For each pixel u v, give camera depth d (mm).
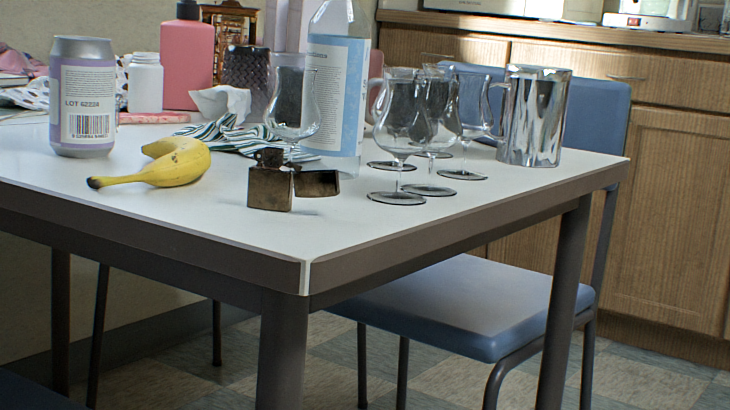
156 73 1251
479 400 2188
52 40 1868
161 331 2312
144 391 2084
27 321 1956
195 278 750
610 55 2470
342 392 2168
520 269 1631
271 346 704
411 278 1522
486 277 1564
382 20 2832
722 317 2432
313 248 667
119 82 1329
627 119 1532
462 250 946
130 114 1188
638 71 2435
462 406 2147
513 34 2637
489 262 1659
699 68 2348
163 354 2301
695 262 2436
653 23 2469
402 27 2837
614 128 1526
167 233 703
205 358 2298
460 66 1680
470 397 2201
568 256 1252
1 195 813
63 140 914
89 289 2086
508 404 2179
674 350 2584
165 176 808
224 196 810
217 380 2175
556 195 1021
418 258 867
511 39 2643
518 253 2720
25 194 793
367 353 2421
